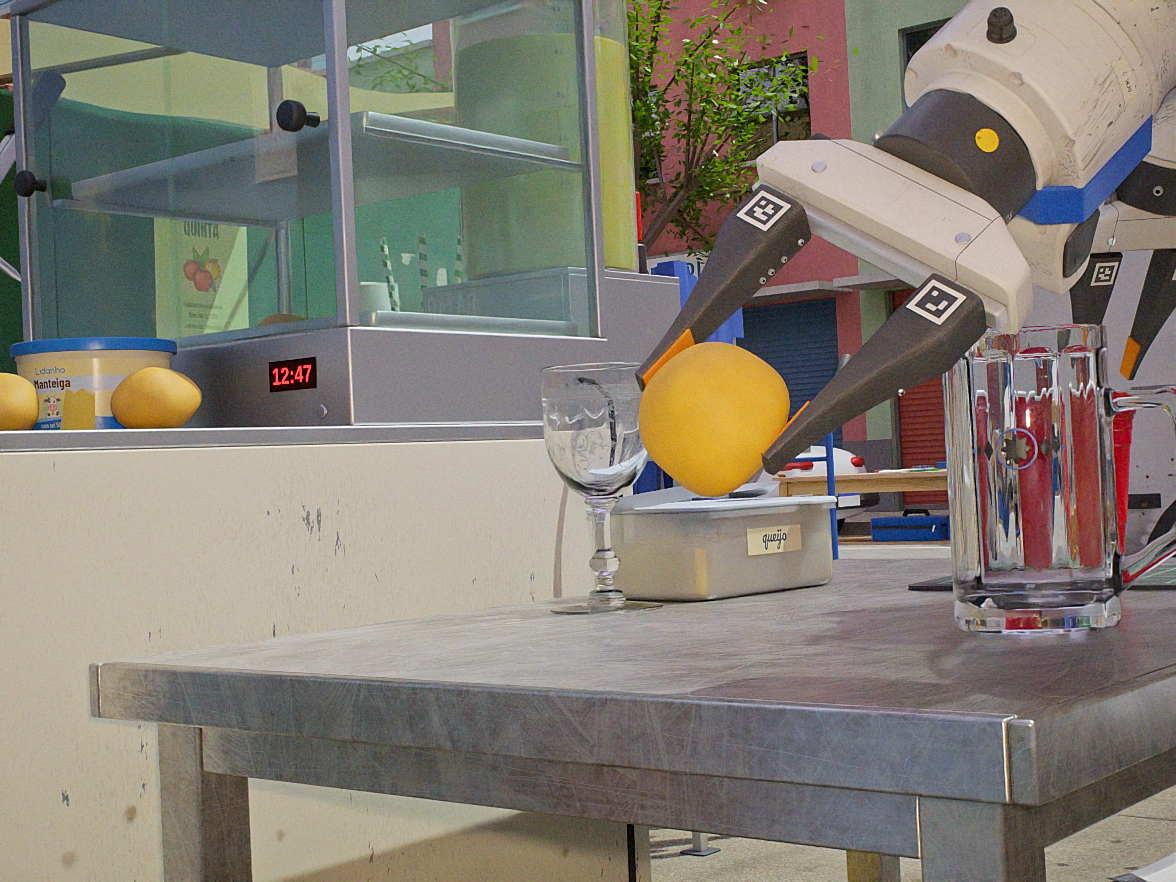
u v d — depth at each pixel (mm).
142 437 1016
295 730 813
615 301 1482
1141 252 6205
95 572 986
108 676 909
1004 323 624
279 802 1084
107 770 986
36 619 955
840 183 658
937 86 661
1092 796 674
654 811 710
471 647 905
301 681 810
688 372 613
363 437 1156
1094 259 1039
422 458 1199
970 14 661
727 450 608
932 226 633
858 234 656
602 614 1071
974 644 806
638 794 715
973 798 587
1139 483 6224
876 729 611
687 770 665
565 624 1014
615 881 1344
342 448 1141
